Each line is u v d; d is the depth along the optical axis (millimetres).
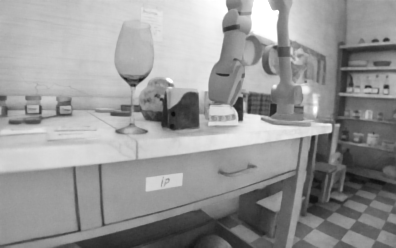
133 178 397
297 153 762
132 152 362
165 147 400
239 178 580
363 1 2520
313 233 1410
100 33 963
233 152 552
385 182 2385
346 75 2770
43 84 845
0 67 734
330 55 2499
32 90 821
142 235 1055
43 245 308
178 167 456
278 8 717
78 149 308
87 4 906
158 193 433
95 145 323
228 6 611
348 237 1336
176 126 466
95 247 916
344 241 1294
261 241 1334
